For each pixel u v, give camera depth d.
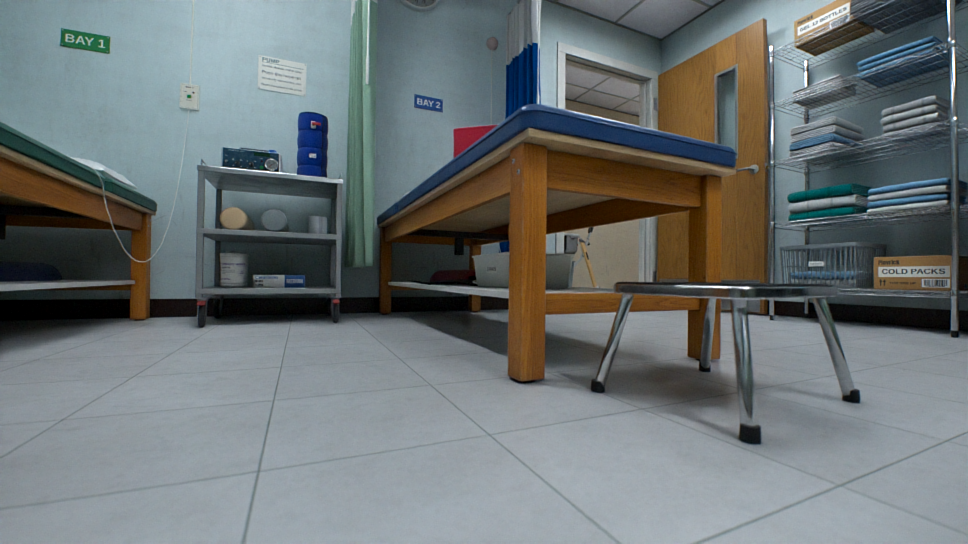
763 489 0.454
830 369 1.074
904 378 0.974
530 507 0.417
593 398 0.802
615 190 1.038
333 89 2.529
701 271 1.166
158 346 1.297
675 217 3.377
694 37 3.380
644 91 3.683
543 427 0.643
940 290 1.805
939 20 2.032
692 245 1.195
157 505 0.406
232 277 1.988
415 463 0.513
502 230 2.378
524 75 2.703
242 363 1.072
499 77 3.010
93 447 0.536
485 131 1.788
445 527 0.381
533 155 0.913
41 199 1.203
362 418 0.673
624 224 5.354
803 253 2.515
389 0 2.673
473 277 1.945
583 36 3.332
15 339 1.372
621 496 0.439
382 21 2.654
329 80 2.519
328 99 2.517
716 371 1.046
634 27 3.516
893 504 0.420
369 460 0.519
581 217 1.708
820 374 1.016
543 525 0.386
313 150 2.172
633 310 1.063
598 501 0.429
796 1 2.660
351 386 0.867
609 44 3.446
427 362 1.122
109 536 0.354
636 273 5.439
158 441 0.562
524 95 2.703
